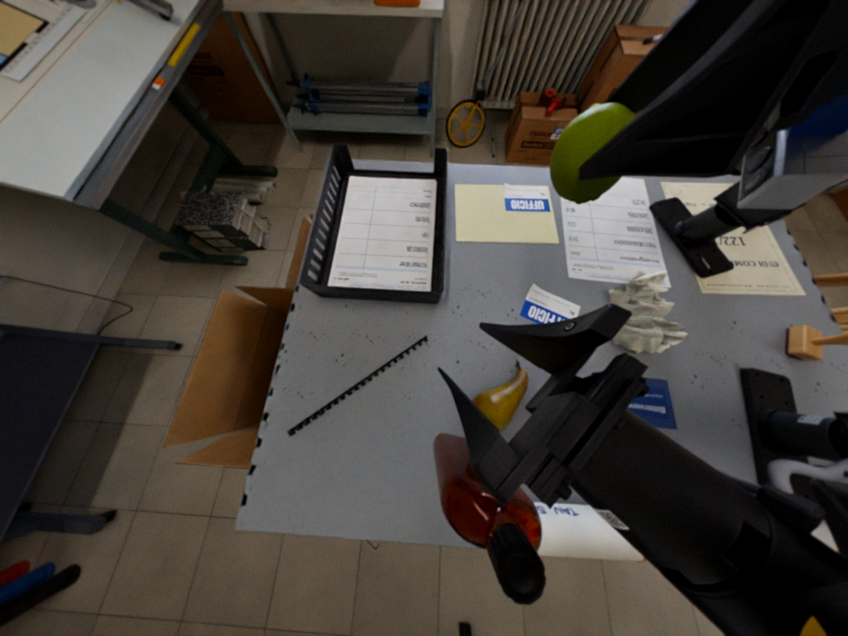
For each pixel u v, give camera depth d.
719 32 0.125
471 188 0.481
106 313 1.321
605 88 1.229
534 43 1.321
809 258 1.426
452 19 1.322
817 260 1.422
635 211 0.463
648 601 0.932
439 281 0.393
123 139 0.725
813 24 0.076
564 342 0.126
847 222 1.510
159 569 0.966
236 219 1.244
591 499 0.101
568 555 0.257
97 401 1.173
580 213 0.461
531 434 0.100
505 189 0.476
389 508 0.310
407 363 0.370
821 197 1.575
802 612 0.059
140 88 0.764
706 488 0.084
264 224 1.450
